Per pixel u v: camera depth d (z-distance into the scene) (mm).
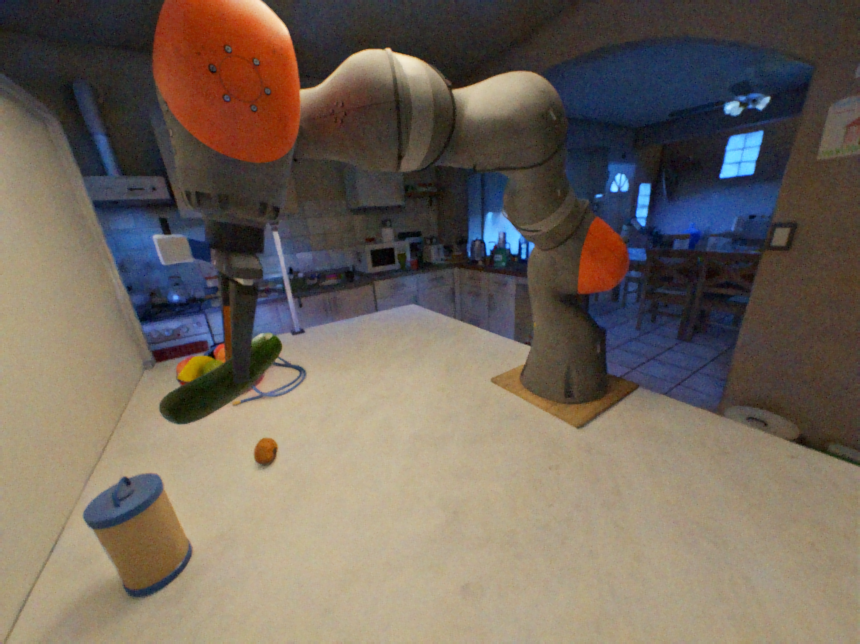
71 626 438
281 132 324
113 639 420
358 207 2875
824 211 1314
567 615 412
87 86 1916
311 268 3022
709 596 421
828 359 1399
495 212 4759
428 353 1231
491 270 2820
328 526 556
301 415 887
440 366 1118
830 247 1323
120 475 711
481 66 2622
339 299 2647
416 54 2384
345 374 1109
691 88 3550
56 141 1018
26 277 689
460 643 392
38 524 536
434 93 393
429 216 3568
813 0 1219
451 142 469
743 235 4626
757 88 2998
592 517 539
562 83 3143
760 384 1610
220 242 336
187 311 2281
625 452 674
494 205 4715
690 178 5574
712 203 5405
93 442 766
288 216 2808
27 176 808
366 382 1044
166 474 704
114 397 941
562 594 434
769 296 1509
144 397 1049
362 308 2778
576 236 666
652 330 3571
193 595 465
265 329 2395
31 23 1755
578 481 611
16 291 645
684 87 3502
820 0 1207
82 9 1677
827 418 1443
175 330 2091
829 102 1242
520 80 453
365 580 468
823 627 383
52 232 853
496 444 724
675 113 3521
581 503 565
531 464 660
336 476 665
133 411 969
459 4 1852
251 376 393
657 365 2802
